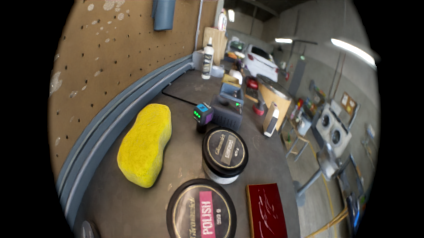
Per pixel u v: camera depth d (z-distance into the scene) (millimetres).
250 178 233
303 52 3755
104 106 143
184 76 612
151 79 348
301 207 860
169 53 412
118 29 121
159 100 383
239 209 177
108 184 118
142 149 158
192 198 140
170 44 398
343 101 1211
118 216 91
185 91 474
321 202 804
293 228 130
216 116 331
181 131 298
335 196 737
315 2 1530
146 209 133
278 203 173
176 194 137
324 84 2300
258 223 144
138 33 197
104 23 70
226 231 112
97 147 120
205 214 127
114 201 105
